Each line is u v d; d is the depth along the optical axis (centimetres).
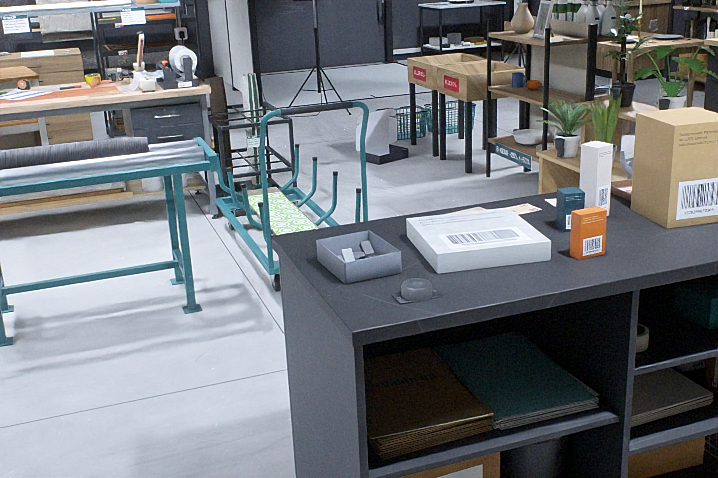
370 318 199.9
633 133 765.2
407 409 230.8
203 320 426.9
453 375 247.4
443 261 223.3
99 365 385.8
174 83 551.0
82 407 351.3
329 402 225.9
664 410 253.1
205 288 466.2
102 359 391.3
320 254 233.5
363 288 217.0
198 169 418.2
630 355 226.6
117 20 805.6
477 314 203.6
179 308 442.2
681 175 245.0
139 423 337.6
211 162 419.4
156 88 557.0
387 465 217.1
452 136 784.7
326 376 224.8
